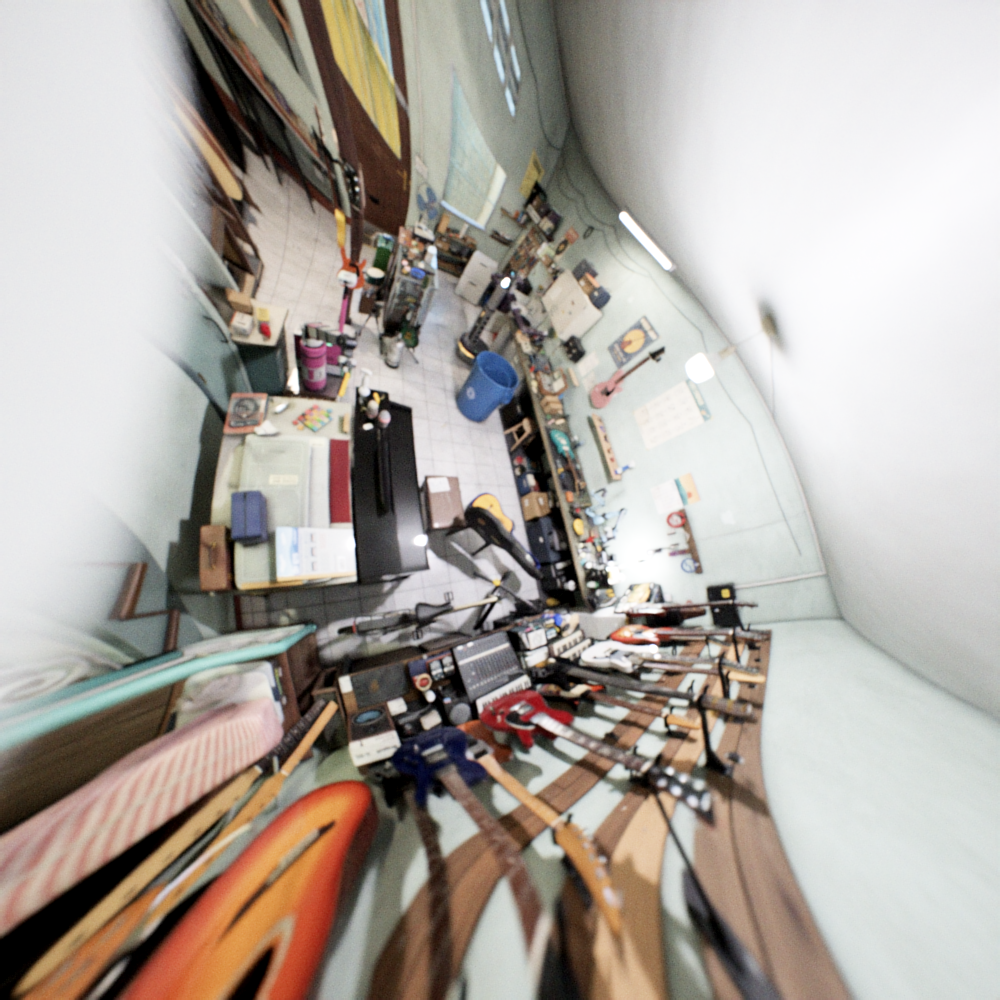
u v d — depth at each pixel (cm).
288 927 39.0
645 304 220.4
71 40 7.7
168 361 83.1
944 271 30.6
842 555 86.7
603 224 234.9
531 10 226.4
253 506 91.9
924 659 71.2
